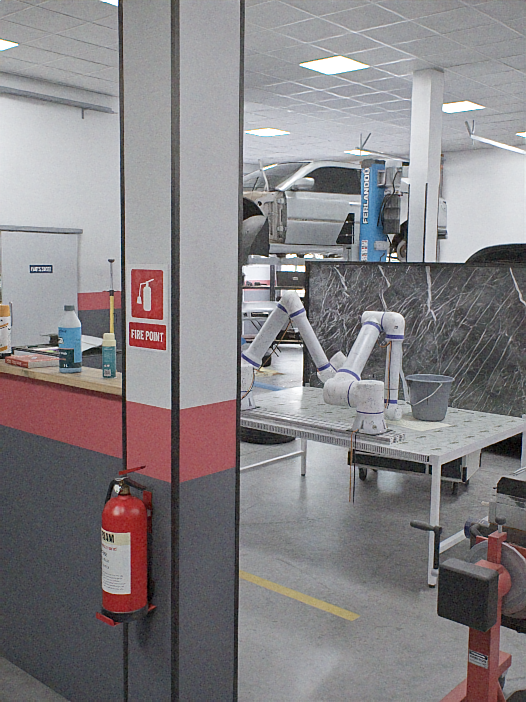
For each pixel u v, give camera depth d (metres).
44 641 3.192
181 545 2.498
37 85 9.692
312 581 4.269
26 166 9.671
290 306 5.055
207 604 2.618
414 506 5.601
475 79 9.346
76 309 10.358
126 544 2.412
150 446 2.519
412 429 4.723
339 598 4.060
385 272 5.716
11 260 9.571
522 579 2.300
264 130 13.124
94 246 10.550
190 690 2.592
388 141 14.206
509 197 14.682
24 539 3.236
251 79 9.476
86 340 7.986
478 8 6.754
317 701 3.116
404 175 8.602
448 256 15.611
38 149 9.778
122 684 2.857
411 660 3.446
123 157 2.488
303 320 5.077
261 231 8.789
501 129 12.786
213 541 2.613
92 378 2.851
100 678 2.947
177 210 2.354
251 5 6.737
